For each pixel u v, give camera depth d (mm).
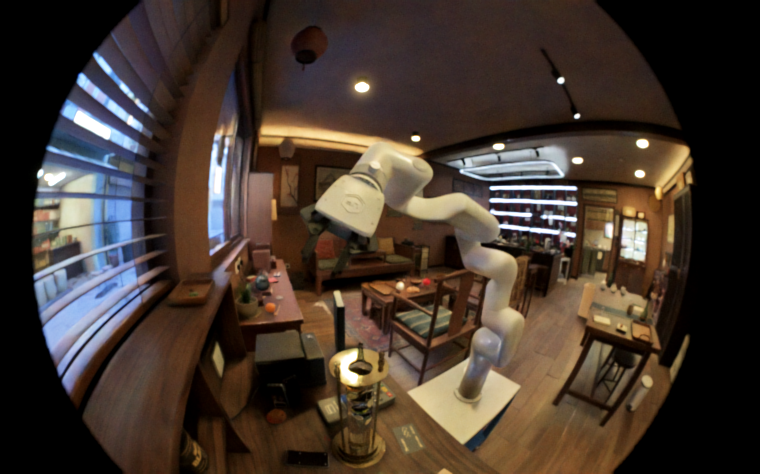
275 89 1730
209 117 538
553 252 2973
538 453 455
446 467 233
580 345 1330
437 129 2855
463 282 1318
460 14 649
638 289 1633
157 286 333
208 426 178
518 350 1625
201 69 322
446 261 5353
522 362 1425
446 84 1618
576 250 3704
